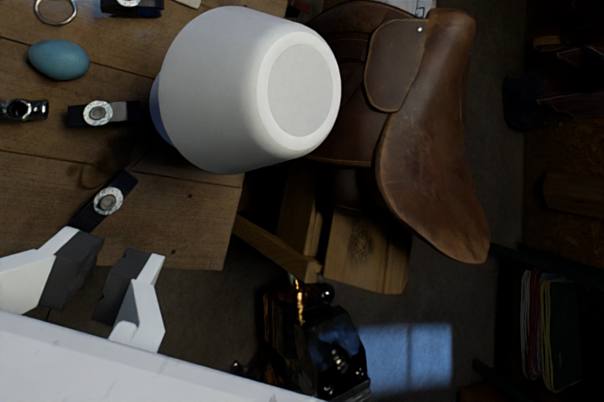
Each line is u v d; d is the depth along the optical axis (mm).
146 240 543
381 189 561
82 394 70
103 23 562
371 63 675
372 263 646
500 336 2024
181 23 625
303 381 951
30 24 514
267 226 1438
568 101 1919
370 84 660
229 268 1336
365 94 665
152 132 572
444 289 1867
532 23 2696
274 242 764
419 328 1742
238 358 1300
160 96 329
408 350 1687
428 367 1730
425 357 1731
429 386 1714
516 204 2305
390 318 1665
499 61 2477
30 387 68
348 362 958
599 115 2016
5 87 487
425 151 629
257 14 359
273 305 1176
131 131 557
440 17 683
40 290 110
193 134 320
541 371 1696
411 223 530
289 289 1155
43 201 488
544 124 2212
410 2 808
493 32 2499
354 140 631
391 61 673
